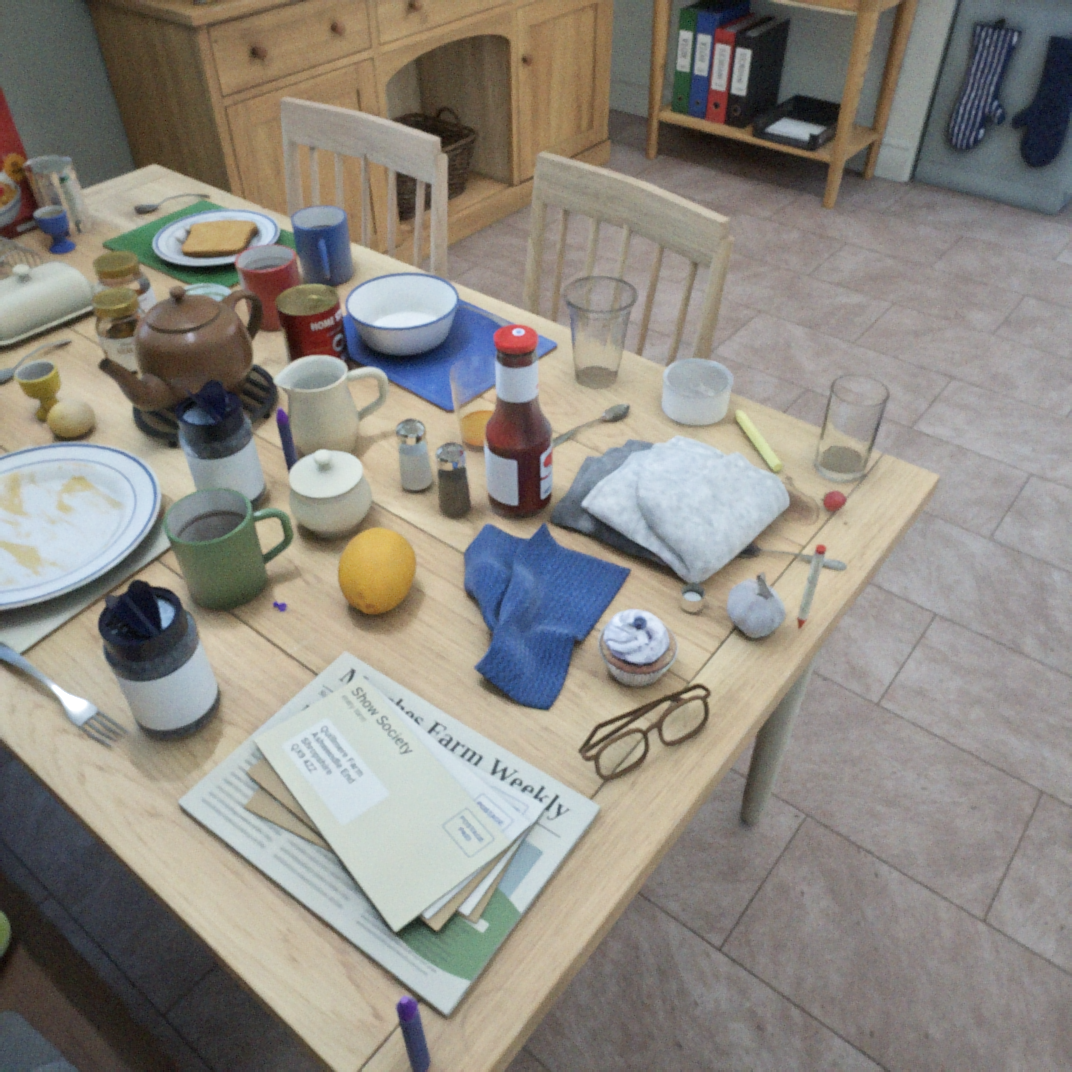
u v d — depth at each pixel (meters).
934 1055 1.345
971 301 2.927
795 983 1.420
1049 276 3.041
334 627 0.939
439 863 0.731
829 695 1.815
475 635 0.929
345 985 0.684
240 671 0.899
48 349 1.328
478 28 2.924
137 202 1.693
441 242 1.685
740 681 0.884
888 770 1.691
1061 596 2.002
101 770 0.819
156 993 1.417
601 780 0.807
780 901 1.514
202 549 0.895
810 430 1.173
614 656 0.860
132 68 2.464
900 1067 1.334
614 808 0.787
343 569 0.920
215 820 0.773
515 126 3.252
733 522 0.981
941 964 1.439
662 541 0.969
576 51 3.353
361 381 1.262
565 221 1.577
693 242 1.400
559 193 1.546
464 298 1.425
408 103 3.405
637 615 0.871
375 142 1.681
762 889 1.529
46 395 1.176
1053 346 2.731
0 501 1.070
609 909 0.724
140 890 1.537
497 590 0.933
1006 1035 1.363
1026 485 2.272
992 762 1.702
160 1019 1.390
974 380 2.605
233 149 2.435
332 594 0.972
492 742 0.828
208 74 2.289
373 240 2.952
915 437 2.416
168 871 0.750
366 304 1.326
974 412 2.494
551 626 0.928
